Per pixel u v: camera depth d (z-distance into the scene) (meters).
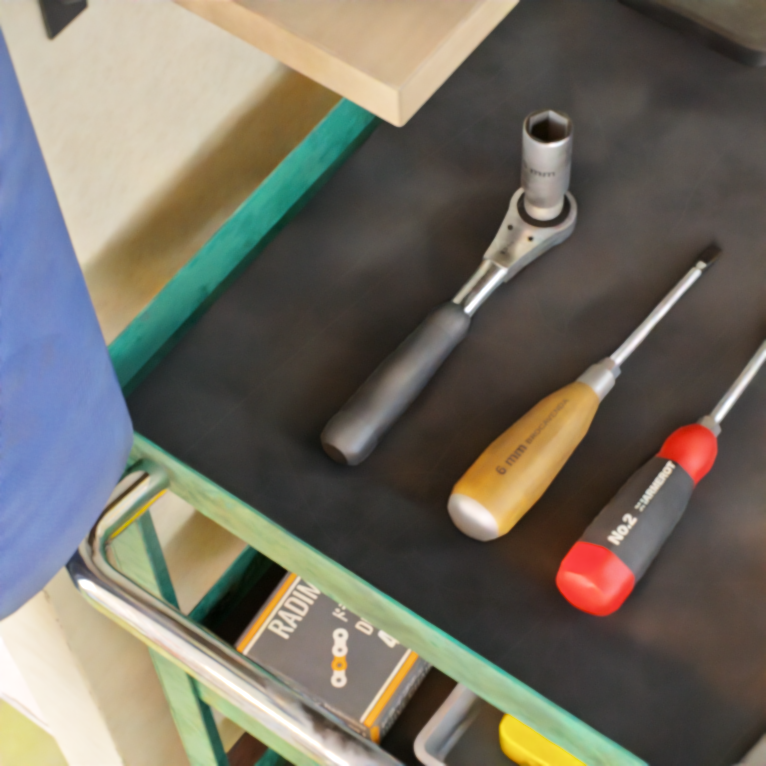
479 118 0.986
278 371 0.912
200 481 0.848
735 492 0.872
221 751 1.351
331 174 0.973
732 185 0.960
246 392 0.907
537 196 0.913
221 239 0.918
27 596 0.580
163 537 1.188
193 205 0.989
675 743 0.812
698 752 0.810
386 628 0.842
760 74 0.995
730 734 0.814
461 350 0.915
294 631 1.142
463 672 0.822
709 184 0.960
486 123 0.984
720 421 0.891
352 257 0.944
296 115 1.033
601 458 0.883
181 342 0.922
